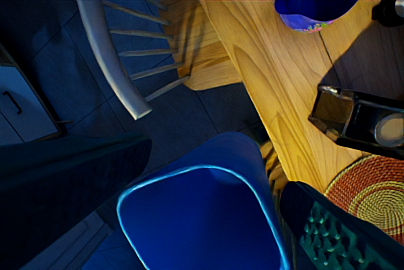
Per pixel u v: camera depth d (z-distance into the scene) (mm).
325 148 407
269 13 347
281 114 404
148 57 1165
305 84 376
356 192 419
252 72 388
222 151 81
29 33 1259
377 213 427
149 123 1304
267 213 60
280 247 61
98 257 1948
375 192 410
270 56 372
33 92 1184
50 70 1322
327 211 55
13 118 1021
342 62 349
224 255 98
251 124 1182
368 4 312
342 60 347
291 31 350
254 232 103
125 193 74
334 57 349
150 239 89
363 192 416
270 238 88
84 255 1408
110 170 53
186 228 114
